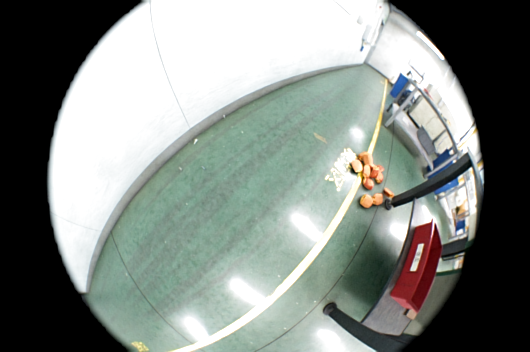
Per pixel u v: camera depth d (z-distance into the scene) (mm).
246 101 1023
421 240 330
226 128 933
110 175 423
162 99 482
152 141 601
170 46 280
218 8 221
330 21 602
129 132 426
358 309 492
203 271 580
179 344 279
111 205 496
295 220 728
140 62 228
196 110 727
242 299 538
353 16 523
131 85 276
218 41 429
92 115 162
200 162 816
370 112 1278
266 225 708
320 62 1268
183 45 324
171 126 655
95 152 268
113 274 389
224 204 732
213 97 752
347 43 1172
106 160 360
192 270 572
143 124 480
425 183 434
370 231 721
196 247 626
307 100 1155
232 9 263
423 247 286
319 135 979
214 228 677
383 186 865
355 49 1520
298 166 856
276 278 601
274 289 575
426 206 841
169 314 408
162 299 449
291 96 1154
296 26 574
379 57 2518
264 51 688
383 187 862
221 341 381
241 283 577
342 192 813
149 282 478
